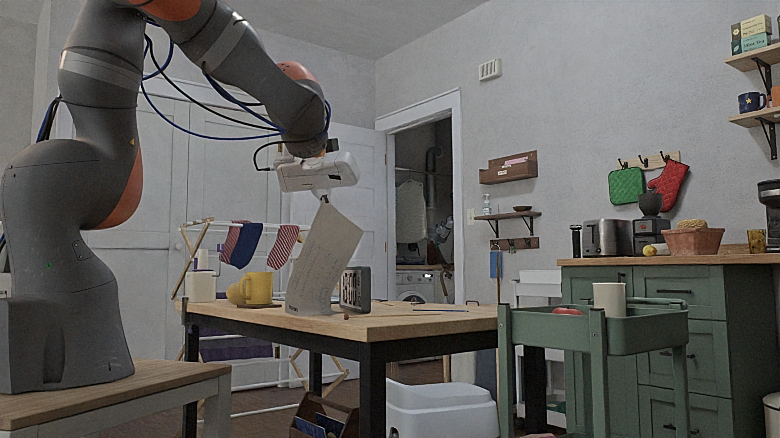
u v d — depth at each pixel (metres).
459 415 2.737
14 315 0.890
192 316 1.954
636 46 2.919
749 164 2.463
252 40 1.100
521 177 3.398
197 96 3.836
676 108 2.734
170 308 3.637
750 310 2.176
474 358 3.210
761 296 2.256
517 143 3.525
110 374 0.970
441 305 1.676
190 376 1.035
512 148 3.556
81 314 0.962
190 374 1.040
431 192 6.091
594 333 0.986
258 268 4.047
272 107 1.132
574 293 2.560
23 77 4.028
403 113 4.456
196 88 3.836
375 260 4.498
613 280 2.409
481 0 3.779
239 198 4.000
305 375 4.030
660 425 2.214
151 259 3.599
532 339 1.119
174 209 3.702
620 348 0.977
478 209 3.765
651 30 2.858
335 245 1.428
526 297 3.403
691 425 2.121
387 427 2.789
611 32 3.040
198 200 3.806
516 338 1.151
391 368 4.073
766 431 2.044
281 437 2.814
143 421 3.131
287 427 2.994
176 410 3.376
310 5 3.837
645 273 2.289
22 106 4.010
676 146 2.724
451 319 1.188
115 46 0.982
